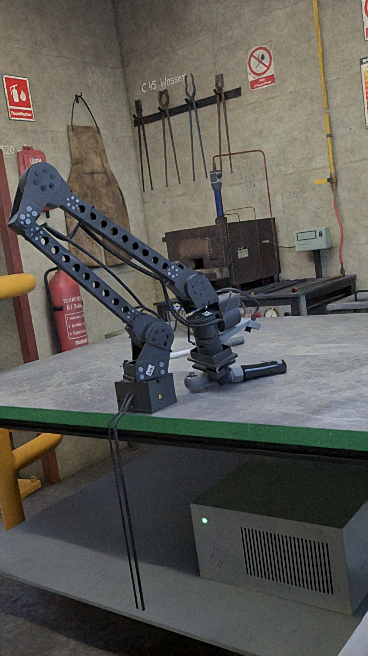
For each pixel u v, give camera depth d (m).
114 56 3.528
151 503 2.144
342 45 2.829
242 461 2.415
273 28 3.005
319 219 3.057
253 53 3.089
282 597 1.492
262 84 3.093
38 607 2.022
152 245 3.709
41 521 2.125
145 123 3.555
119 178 3.537
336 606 1.408
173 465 2.477
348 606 1.390
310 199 3.064
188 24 3.274
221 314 1.401
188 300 1.421
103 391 1.581
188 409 1.302
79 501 2.250
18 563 1.851
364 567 1.455
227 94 3.212
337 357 1.590
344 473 1.652
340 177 2.954
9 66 2.955
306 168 3.045
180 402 1.368
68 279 3.016
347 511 1.437
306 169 3.046
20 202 1.248
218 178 2.914
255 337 2.055
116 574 1.709
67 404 1.497
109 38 3.499
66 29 3.245
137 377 1.306
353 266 3.002
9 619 1.977
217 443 1.227
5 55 2.938
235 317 1.417
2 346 3.122
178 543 1.834
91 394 1.567
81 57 3.325
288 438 1.110
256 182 3.220
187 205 3.503
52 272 3.133
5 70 2.936
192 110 3.362
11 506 2.308
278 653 1.301
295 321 2.273
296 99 3.006
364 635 0.295
